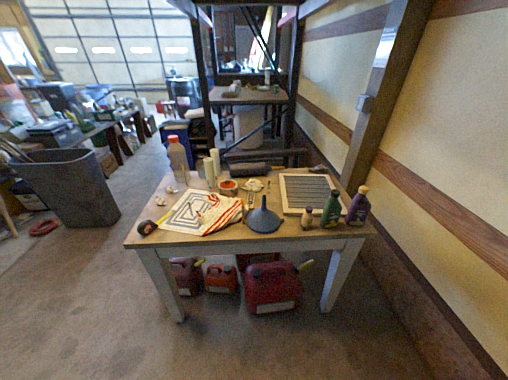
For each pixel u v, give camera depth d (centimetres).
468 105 83.8
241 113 297.9
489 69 76.3
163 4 528.5
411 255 115.6
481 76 78.9
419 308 111.4
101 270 155.9
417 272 111.5
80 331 121.7
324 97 229.4
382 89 118.0
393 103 123.2
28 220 203.1
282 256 166.3
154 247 79.7
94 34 555.5
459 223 88.6
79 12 527.8
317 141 255.6
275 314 129.3
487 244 78.5
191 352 113.0
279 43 304.3
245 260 145.4
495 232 75.9
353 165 148.3
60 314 129.7
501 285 75.0
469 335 86.2
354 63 166.5
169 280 100.4
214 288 136.1
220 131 378.1
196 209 94.6
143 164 305.4
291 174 117.9
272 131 384.2
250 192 104.6
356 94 165.2
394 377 104.1
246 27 569.8
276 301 119.1
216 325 124.2
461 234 87.9
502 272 74.2
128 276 151.7
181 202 99.1
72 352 113.1
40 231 186.9
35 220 203.1
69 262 162.0
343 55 183.8
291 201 97.2
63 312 130.7
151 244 78.6
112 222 195.2
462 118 86.2
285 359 110.3
